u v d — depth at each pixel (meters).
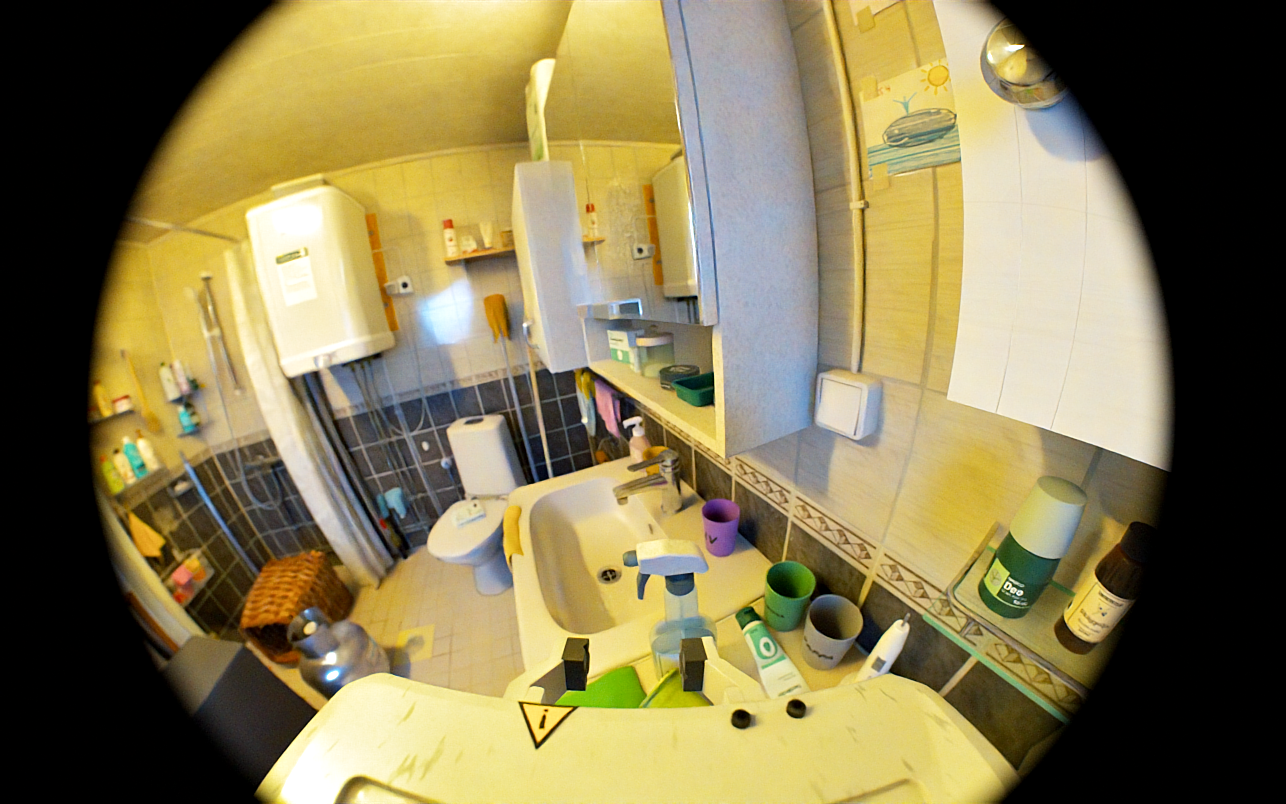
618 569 0.748
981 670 0.198
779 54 0.234
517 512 0.779
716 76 0.223
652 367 0.652
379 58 0.607
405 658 1.124
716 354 0.318
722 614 0.463
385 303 1.431
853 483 0.353
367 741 0.054
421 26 0.548
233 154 0.662
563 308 0.884
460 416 1.760
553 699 0.104
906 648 0.290
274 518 1.434
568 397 1.977
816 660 0.339
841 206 0.277
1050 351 0.077
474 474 1.621
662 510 0.734
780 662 0.360
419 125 1.046
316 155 0.950
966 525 0.225
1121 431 0.055
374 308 1.253
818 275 0.333
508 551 0.652
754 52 0.226
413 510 1.791
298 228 0.887
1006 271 0.085
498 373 1.778
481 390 1.767
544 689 0.100
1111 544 0.107
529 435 1.950
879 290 0.270
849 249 0.287
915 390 0.260
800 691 0.322
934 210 0.197
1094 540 0.119
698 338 0.590
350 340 1.095
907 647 0.289
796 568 0.435
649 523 0.750
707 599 0.496
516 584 0.568
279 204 0.821
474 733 0.065
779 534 0.510
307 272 0.950
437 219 1.422
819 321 0.351
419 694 0.075
